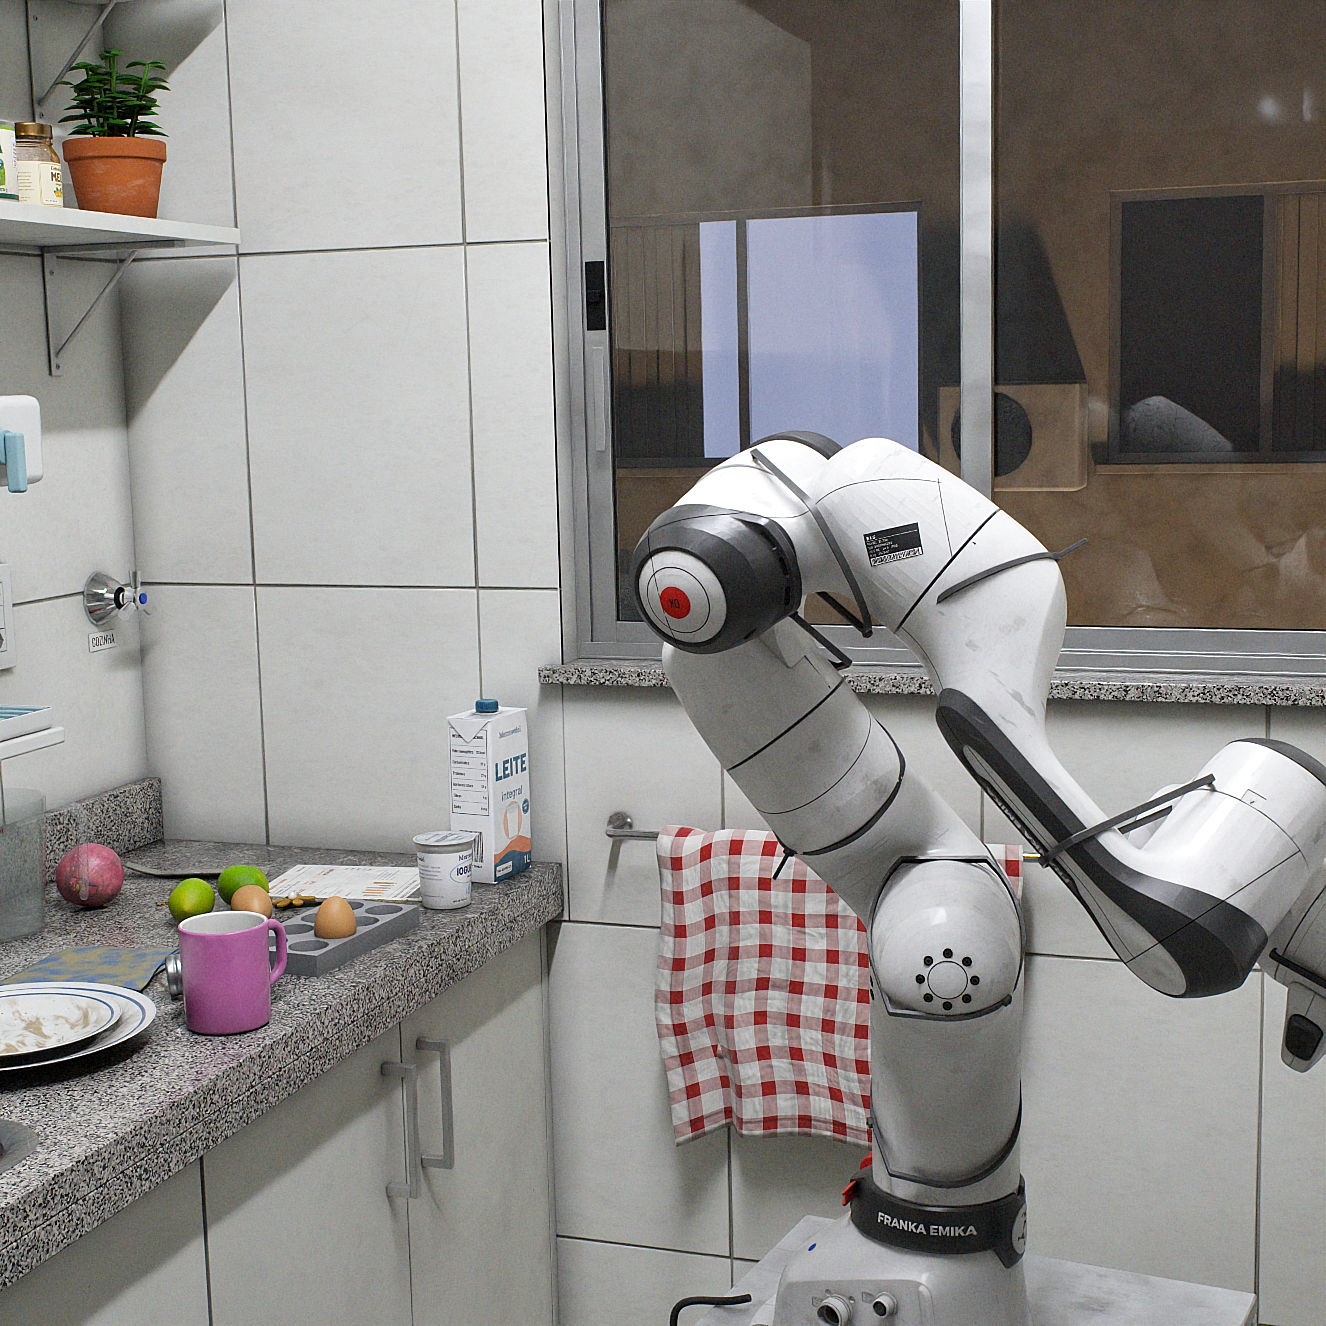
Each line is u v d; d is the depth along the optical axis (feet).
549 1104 8.072
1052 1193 7.472
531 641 7.850
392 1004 6.555
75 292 7.961
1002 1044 4.711
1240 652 7.247
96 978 6.415
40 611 7.802
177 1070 5.605
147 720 8.481
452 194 7.692
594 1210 8.113
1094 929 7.279
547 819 7.935
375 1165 6.645
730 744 4.753
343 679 8.147
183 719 8.422
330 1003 6.182
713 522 4.385
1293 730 6.953
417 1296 6.970
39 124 7.056
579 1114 8.073
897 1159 4.854
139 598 8.074
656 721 7.724
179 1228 5.541
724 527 4.375
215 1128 5.553
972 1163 4.798
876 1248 4.908
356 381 7.937
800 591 4.404
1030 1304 5.300
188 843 8.415
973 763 4.318
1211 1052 7.204
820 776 4.701
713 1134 7.893
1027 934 7.363
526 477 7.758
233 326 8.084
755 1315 5.210
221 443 8.177
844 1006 7.390
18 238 7.321
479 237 7.681
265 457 8.119
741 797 7.655
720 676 4.712
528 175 7.581
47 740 6.792
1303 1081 7.111
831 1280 4.961
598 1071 8.018
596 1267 8.149
